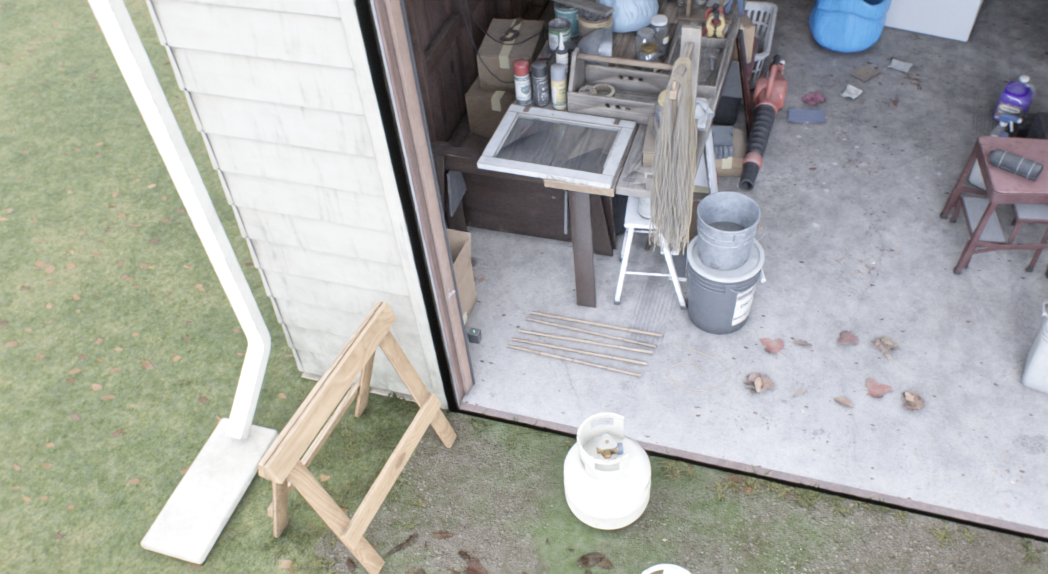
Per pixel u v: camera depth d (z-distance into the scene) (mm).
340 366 2989
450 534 3294
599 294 4083
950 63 5165
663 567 2693
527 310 4042
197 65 2692
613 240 4213
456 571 3195
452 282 3295
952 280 4008
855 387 3639
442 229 3098
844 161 4622
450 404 3648
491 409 3672
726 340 3850
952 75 5083
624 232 4319
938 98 4942
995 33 5350
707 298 3718
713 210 3656
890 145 4688
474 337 3736
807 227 4301
